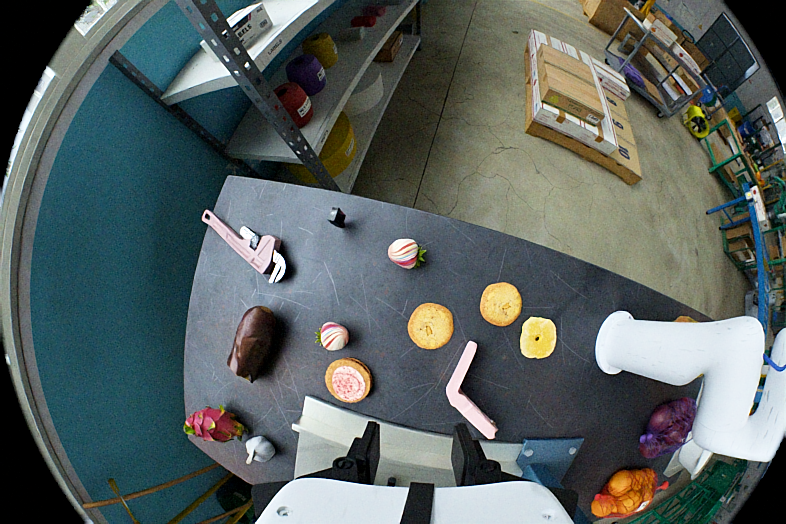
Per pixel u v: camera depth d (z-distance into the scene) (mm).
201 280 373
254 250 356
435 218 371
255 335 302
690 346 138
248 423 333
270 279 347
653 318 330
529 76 1242
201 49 349
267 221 381
